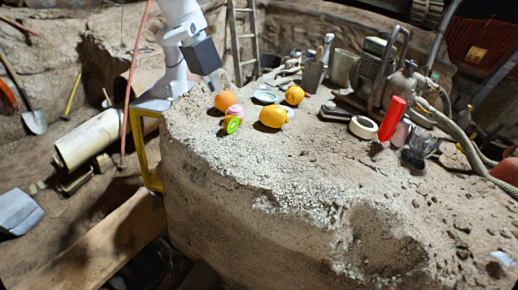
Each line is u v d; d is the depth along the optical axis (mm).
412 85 763
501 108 2663
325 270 494
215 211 623
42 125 1811
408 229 447
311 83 1001
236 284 763
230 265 706
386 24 2306
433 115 726
